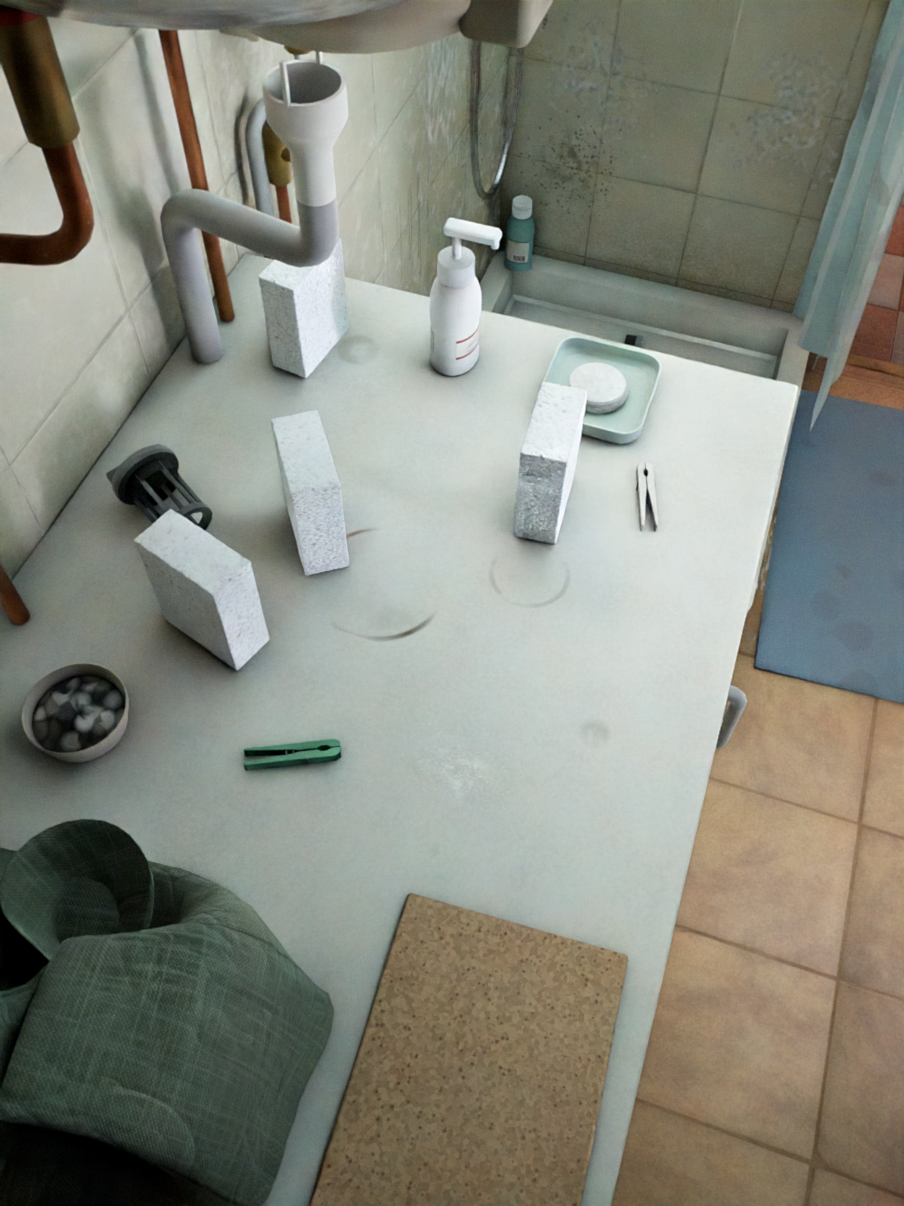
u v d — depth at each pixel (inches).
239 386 41.22
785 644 75.17
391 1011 27.98
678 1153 57.25
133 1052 22.14
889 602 77.28
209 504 37.93
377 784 31.97
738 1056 60.02
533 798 31.77
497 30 19.21
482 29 19.29
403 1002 28.11
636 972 28.96
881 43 62.97
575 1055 27.43
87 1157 24.94
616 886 30.30
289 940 29.34
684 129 77.49
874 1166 57.01
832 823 67.90
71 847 28.52
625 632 35.09
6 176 30.25
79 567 36.32
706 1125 58.07
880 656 74.70
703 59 73.09
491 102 76.48
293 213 49.48
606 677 34.13
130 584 35.95
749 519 37.82
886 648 75.07
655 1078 59.34
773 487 38.68
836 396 88.89
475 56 61.27
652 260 87.20
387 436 39.84
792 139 75.44
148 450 36.01
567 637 34.96
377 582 36.11
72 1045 21.77
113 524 37.37
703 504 38.18
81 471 38.32
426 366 41.95
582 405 34.89
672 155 79.39
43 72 18.79
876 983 62.36
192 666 34.19
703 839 67.21
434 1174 25.87
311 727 33.01
